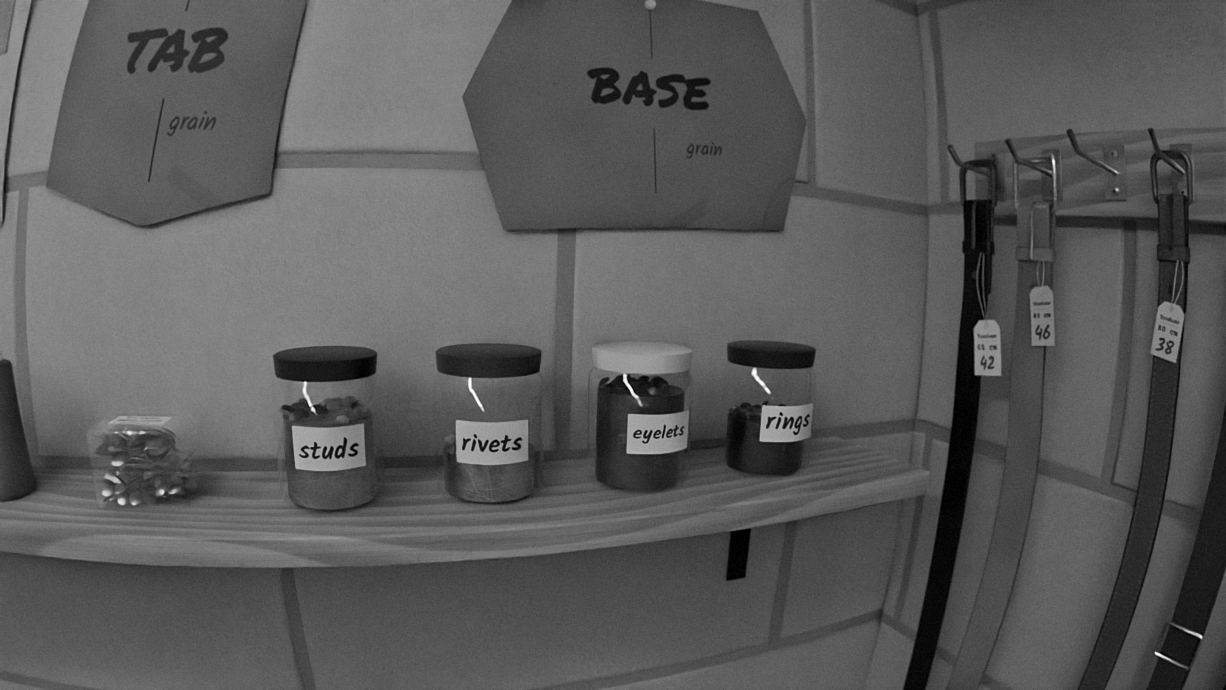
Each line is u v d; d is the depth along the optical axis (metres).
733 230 0.550
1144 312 0.385
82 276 0.378
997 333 0.484
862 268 0.602
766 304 0.570
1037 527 0.488
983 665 0.478
